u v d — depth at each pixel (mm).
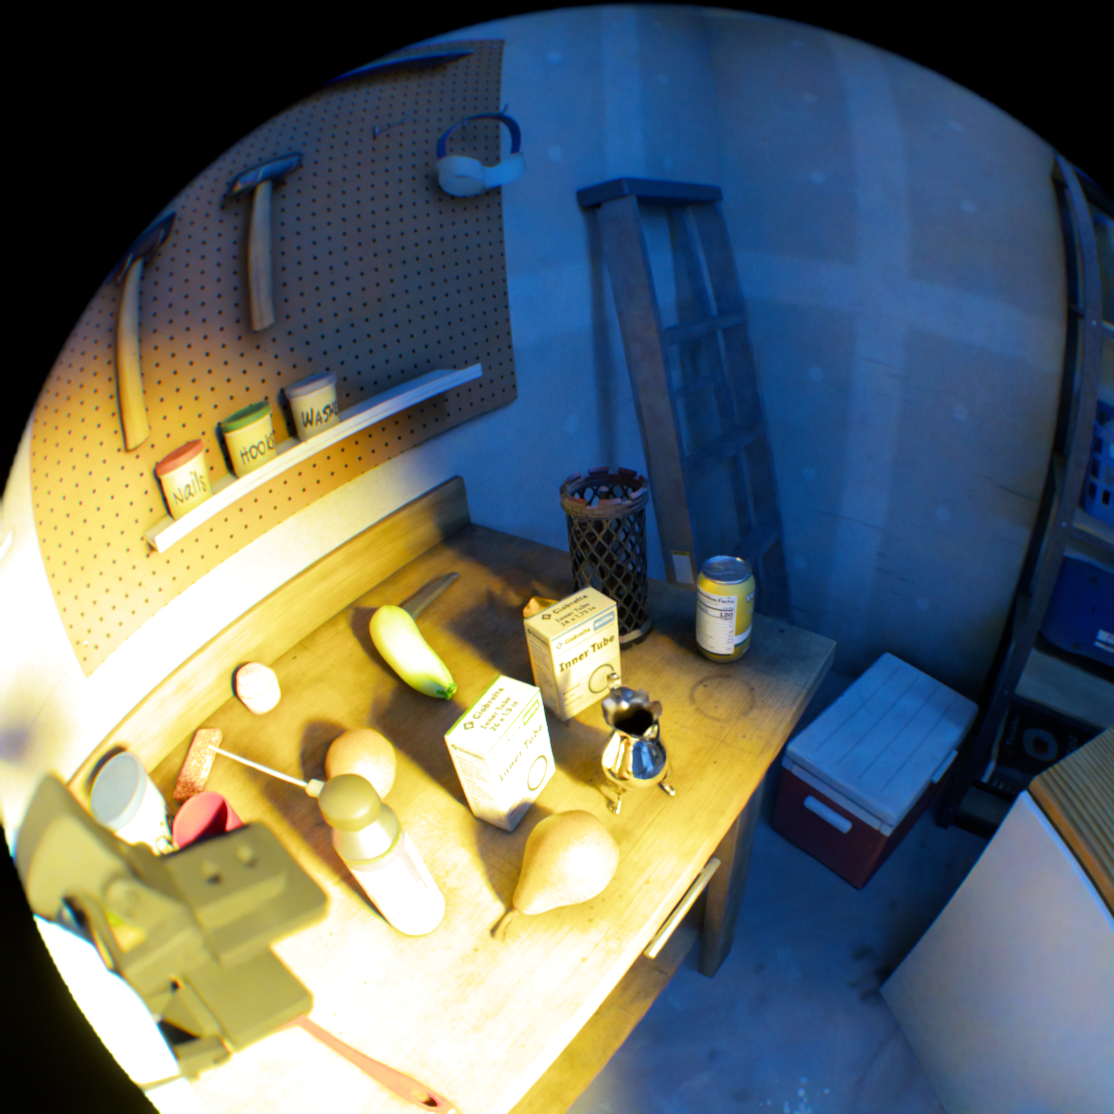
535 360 1062
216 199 357
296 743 674
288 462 613
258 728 692
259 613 744
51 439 322
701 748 661
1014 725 1554
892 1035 1138
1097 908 581
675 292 1336
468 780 556
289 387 623
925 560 1672
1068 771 733
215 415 570
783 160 1145
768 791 1720
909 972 1095
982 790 1537
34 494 325
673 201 1063
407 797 617
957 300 1171
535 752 592
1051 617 1247
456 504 1011
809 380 1555
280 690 746
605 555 700
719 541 2053
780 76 908
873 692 1521
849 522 1750
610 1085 1106
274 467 598
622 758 562
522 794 587
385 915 476
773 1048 1157
